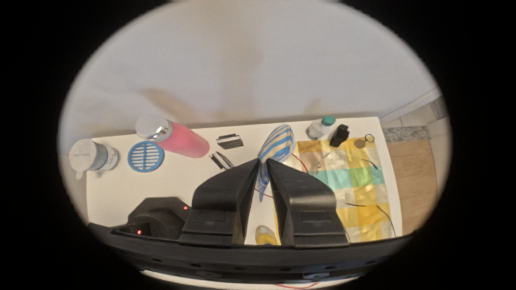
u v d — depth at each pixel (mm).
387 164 437
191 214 67
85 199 915
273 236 350
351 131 467
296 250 52
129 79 248
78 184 887
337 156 448
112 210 424
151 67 227
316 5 143
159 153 454
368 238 385
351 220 400
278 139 135
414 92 352
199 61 227
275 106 407
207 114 428
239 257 51
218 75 266
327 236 56
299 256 50
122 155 469
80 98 275
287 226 73
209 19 158
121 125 450
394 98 388
